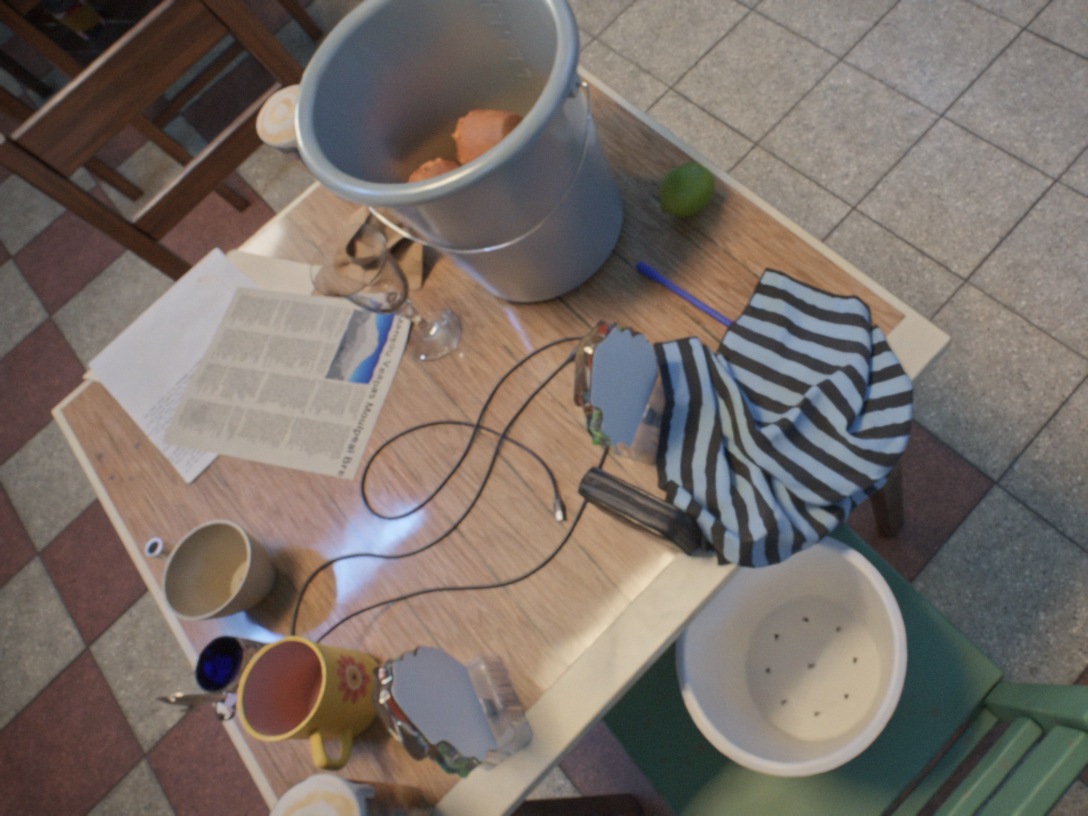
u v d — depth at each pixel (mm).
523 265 899
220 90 2462
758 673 1051
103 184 2403
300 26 2421
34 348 2200
